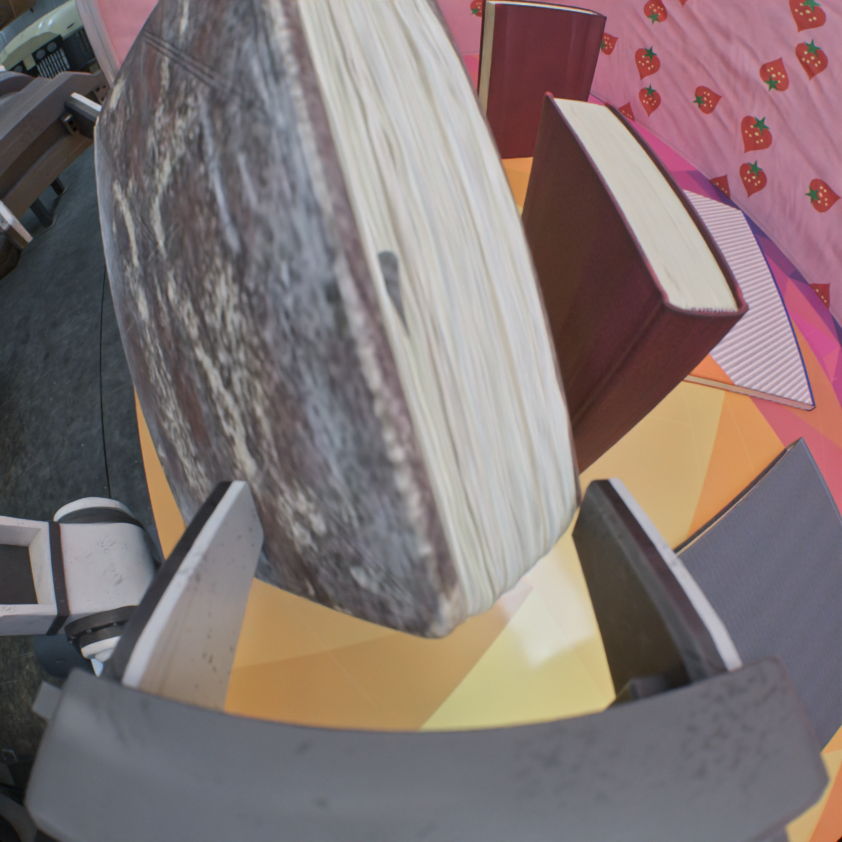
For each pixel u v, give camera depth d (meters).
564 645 0.256
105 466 1.059
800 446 0.280
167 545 0.287
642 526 0.077
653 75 0.469
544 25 0.309
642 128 0.561
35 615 0.246
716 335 0.110
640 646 0.062
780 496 0.262
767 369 0.333
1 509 0.979
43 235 1.643
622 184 0.130
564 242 0.171
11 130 0.110
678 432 0.321
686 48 0.378
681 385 0.341
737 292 0.105
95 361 1.224
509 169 0.476
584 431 0.181
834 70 0.188
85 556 0.336
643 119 0.551
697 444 0.316
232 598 0.080
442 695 0.244
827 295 0.386
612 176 0.132
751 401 0.333
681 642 0.051
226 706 0.236
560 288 0.183
